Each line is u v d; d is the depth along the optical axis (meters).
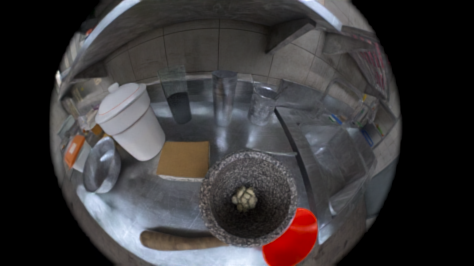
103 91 0.361
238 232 0.094
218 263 0.074
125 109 0.131
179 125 0.363
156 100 0.468
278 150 0.305
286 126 0.398
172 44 0.293
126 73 0.336
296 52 0.303
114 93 0.120
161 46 0.289
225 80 0.230
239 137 0.339
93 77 0.179
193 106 0.455
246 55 0.349
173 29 0.243
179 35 0.269
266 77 0.420
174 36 0.268
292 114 0.465
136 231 0.086
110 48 0.145
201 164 0.213
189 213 0.165
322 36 0.193
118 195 0.136
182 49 0.318
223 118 0.335
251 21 0.226
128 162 0.223
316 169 0.242
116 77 0.329
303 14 0.070
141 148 0.205
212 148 0.303
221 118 0.335
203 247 0.093
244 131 0.360
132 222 0.100
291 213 0.091
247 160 0.177
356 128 0.463
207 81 0.412
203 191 0.119
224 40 0.303
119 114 0.121
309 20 0.075
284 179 0.142
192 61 0.365
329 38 0.169
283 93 0.445
